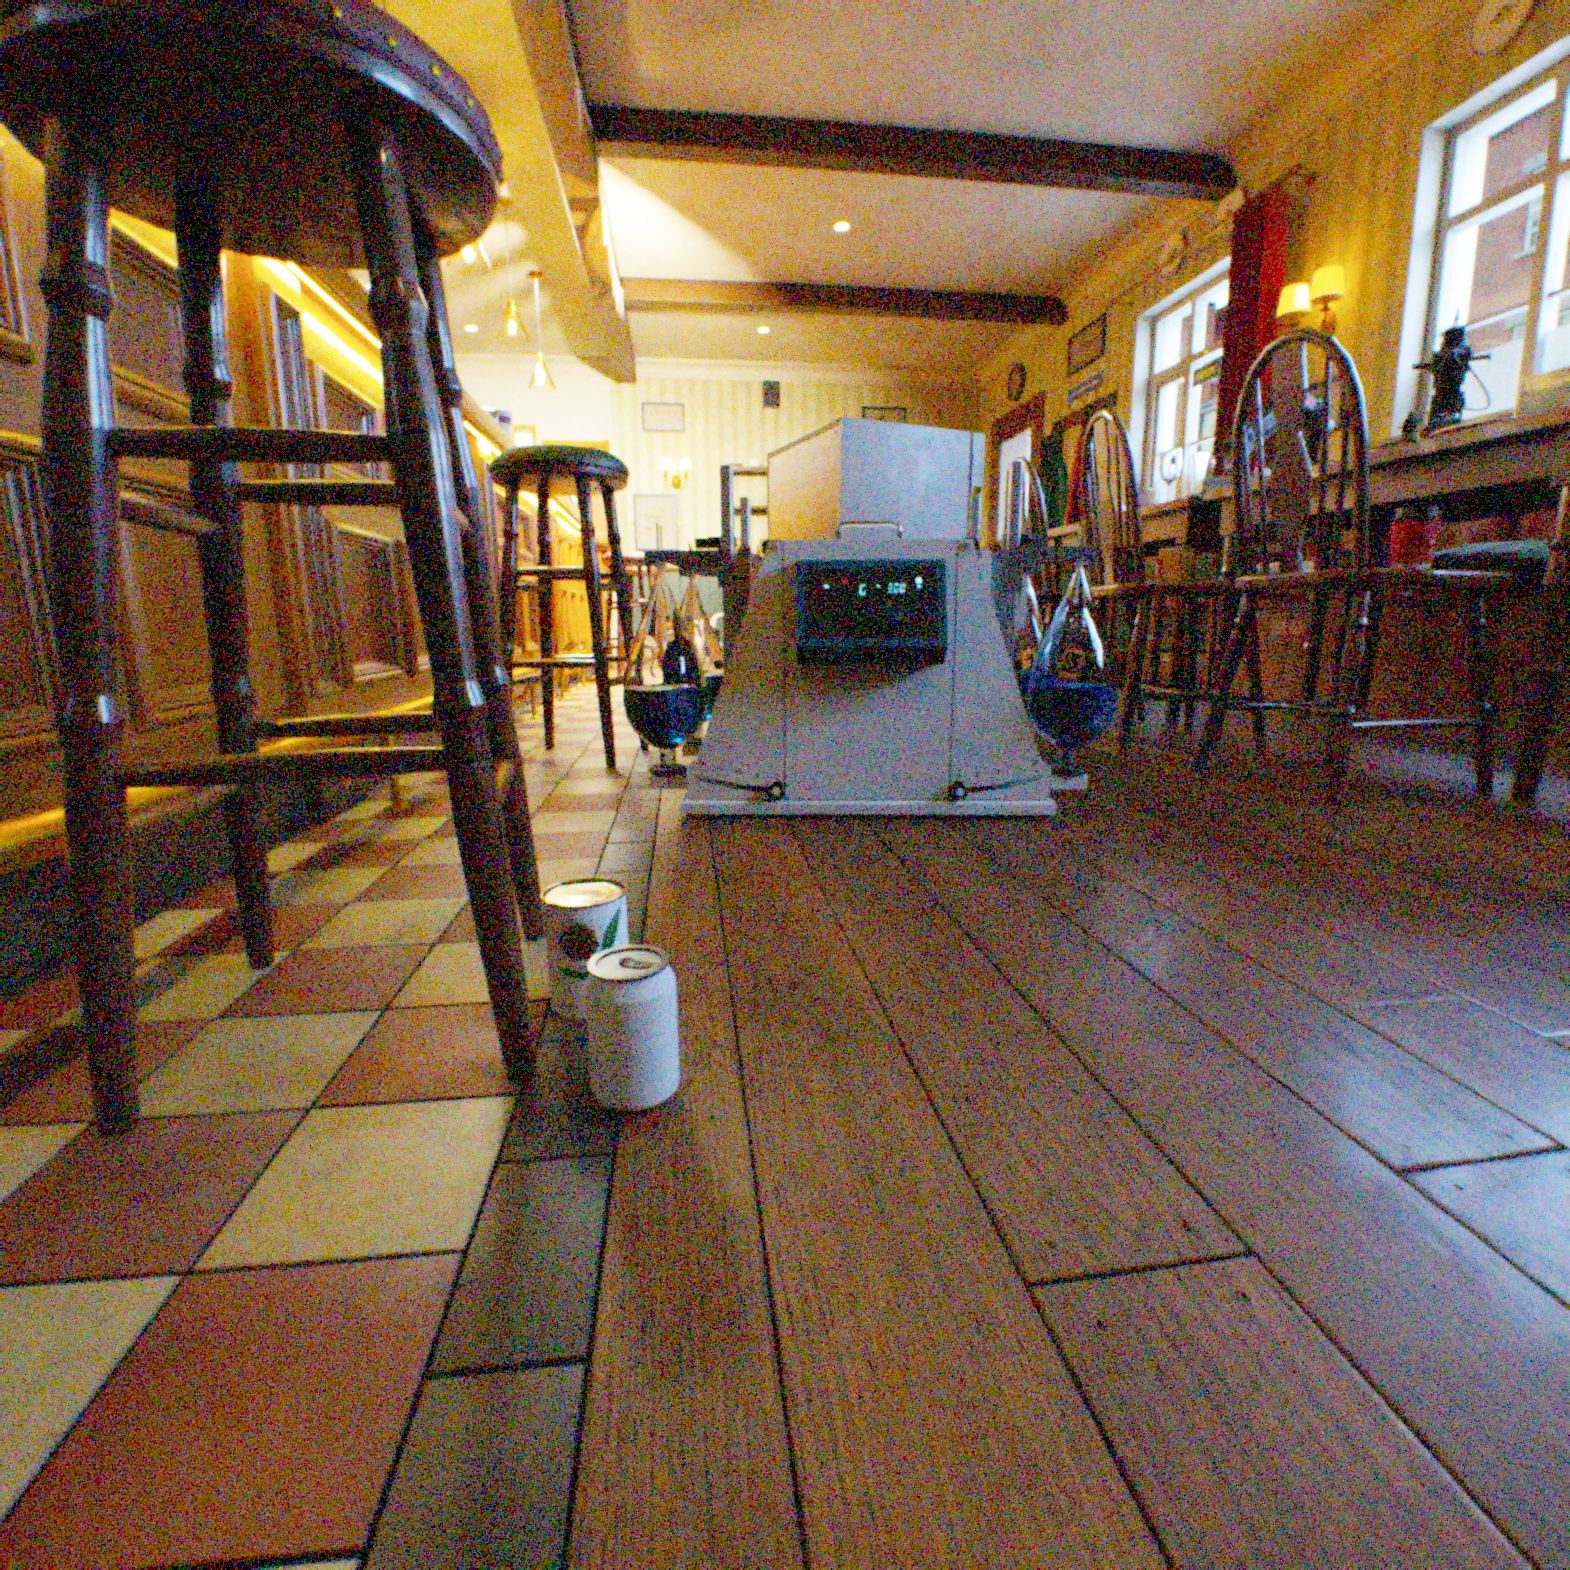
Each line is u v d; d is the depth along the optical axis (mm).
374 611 1788
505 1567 283
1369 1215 451
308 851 1215
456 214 622
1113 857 1153
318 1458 321
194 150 522
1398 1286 401
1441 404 2276
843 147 3609
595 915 671
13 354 778
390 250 505
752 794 1394
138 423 987
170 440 490
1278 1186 477
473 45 3050
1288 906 948
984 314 5570
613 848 1223
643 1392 352
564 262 5005
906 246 4837
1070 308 5588
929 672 1336
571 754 2098
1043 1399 347
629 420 7078
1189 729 2393
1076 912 938
